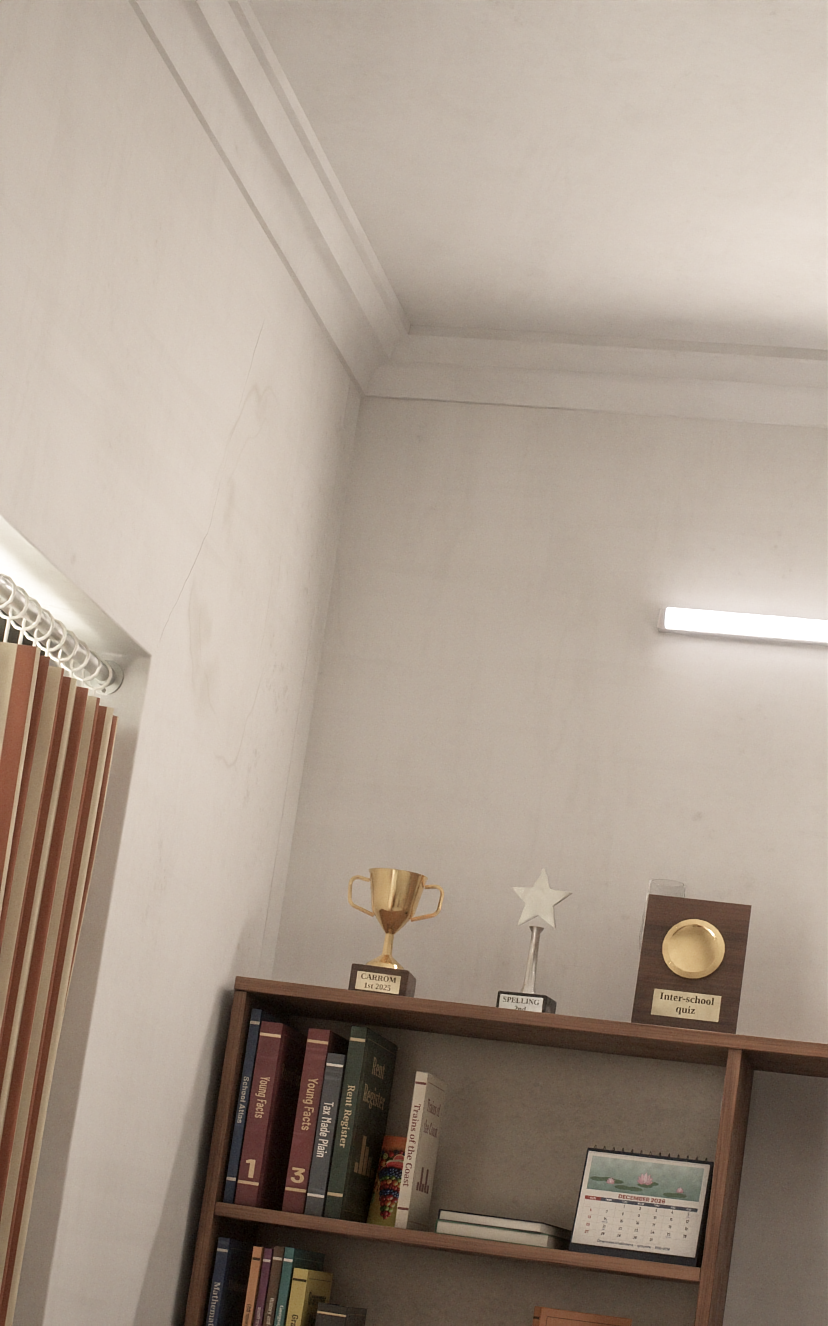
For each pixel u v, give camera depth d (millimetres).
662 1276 3054
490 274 3438
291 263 3287
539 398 3662
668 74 2804
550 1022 3166
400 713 3582
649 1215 3150
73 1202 2777
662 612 3523
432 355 3672
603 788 3490
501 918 3468
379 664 3609
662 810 3464
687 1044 3140
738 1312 3250
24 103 2385
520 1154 3362
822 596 3502
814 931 3373
